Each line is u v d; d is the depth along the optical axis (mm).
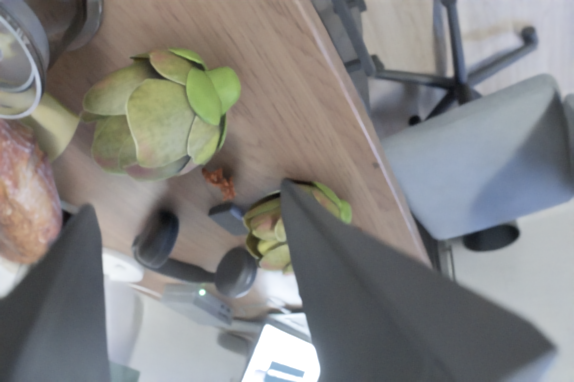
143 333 815
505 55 891
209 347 1008
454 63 921
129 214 490
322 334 87
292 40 246
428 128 692
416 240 467
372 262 67
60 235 76
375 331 60
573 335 1114
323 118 306
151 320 847
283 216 107
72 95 308
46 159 317
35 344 50
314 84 277
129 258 623
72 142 367
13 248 283
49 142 369
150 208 468
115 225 526
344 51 447
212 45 255
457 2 866
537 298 1276
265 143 340
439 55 1019
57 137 359
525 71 998
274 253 329
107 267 631
